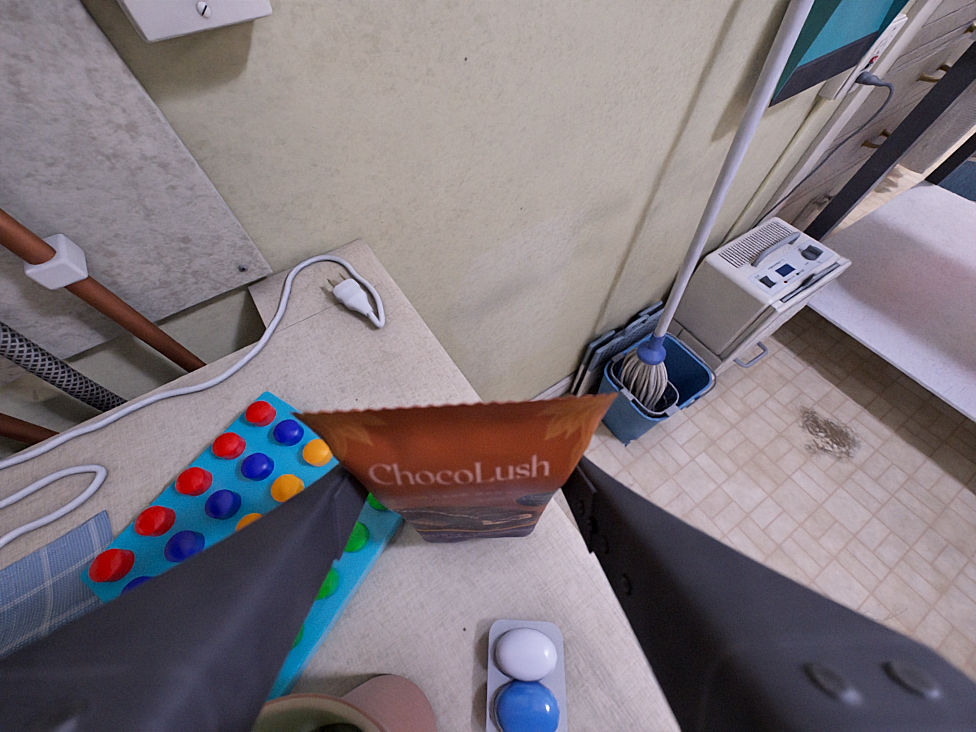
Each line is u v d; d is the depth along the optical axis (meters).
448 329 0.637
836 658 0.053
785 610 0.061
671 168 0.667
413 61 0.315
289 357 0.329
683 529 0.083
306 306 0.359
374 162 0.358
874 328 1.158
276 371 0.322
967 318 1.171
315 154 0.324
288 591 0.075
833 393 1.306
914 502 1.120
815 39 0.508
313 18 0.262
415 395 0.308
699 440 1.228
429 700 0.210
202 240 0.310
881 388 1.313
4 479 0.279
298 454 0.267
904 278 1.259
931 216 1.413
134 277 0.302
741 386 1.326
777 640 0.055
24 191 0.235
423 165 0.389
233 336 0.409
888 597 1.000
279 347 0.335
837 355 1.385
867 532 1.081
